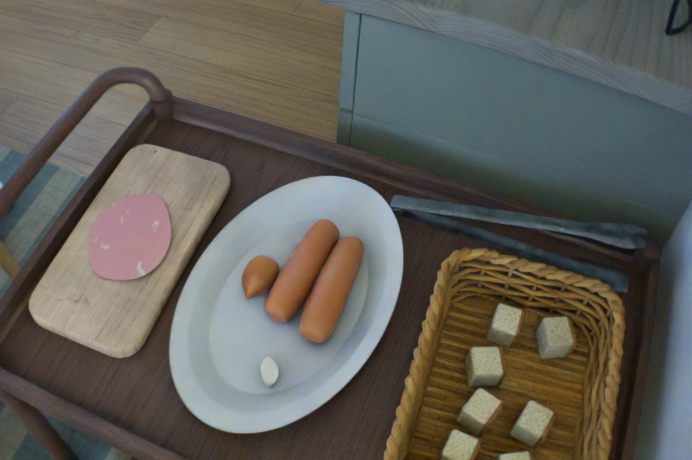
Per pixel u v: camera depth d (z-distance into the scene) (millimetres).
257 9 2199
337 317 671
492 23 663
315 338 658
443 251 763
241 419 608
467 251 687
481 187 876
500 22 665
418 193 812
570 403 646
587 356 683
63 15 2156
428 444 617
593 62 648
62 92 1918
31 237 1591
